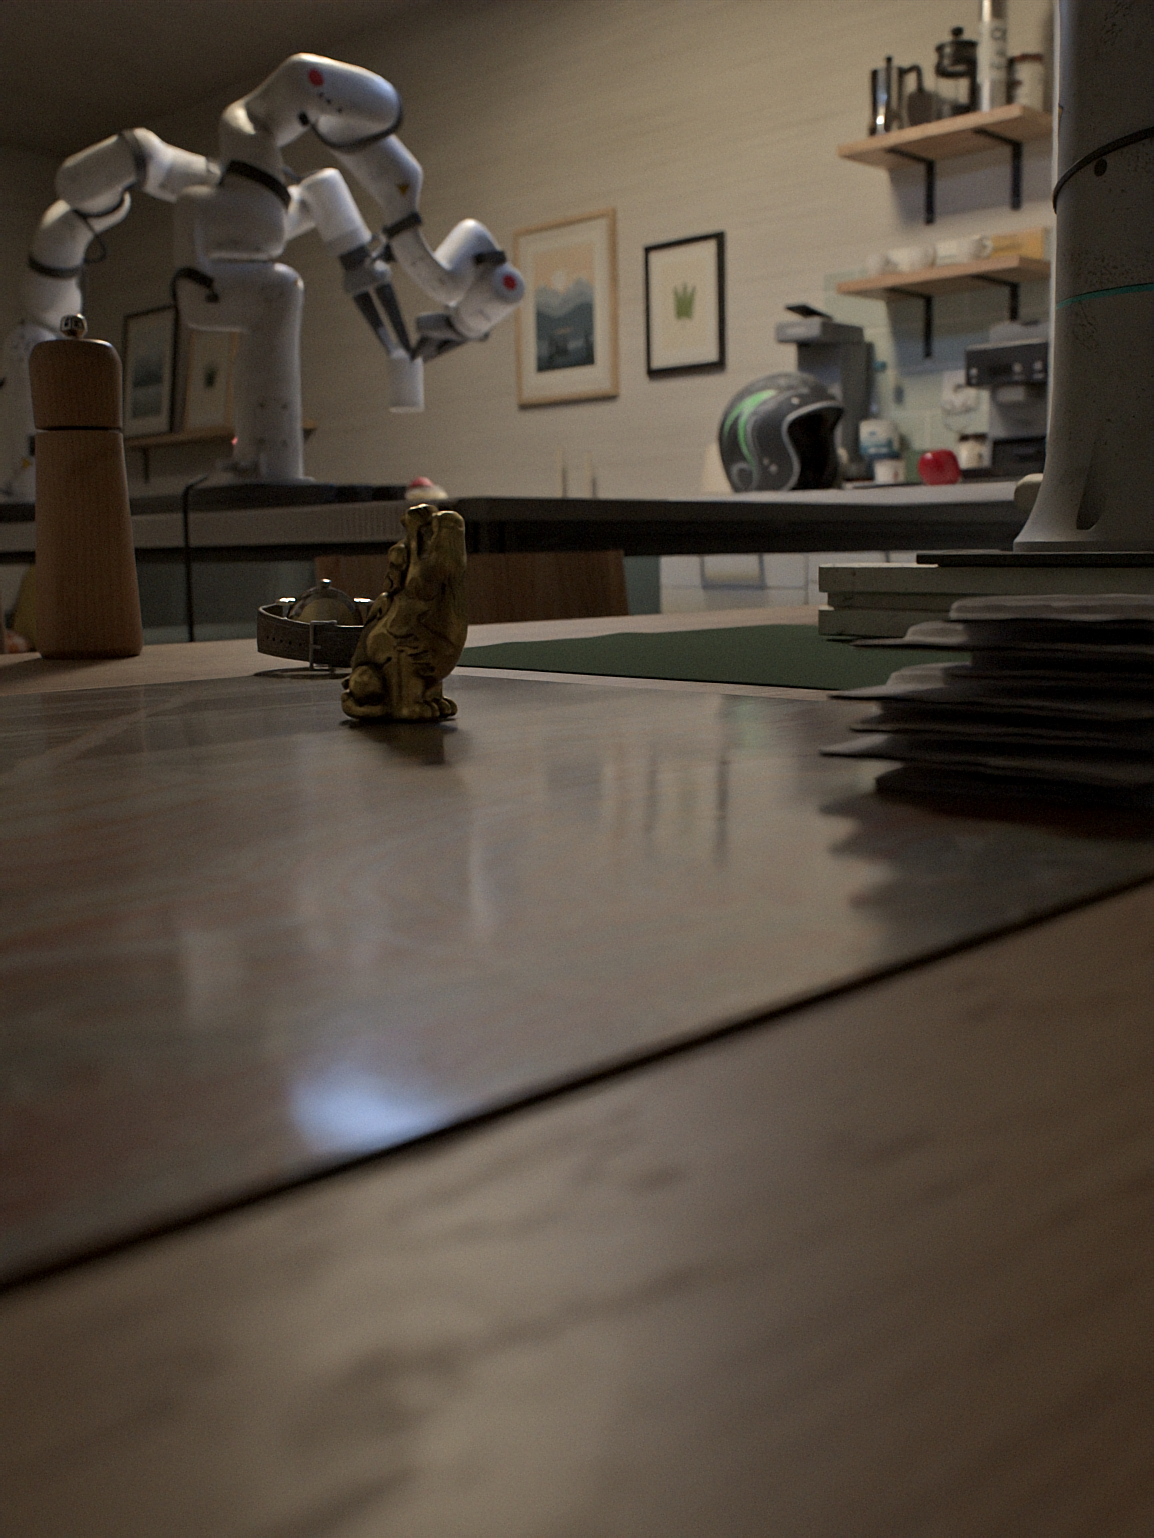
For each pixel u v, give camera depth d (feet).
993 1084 0.497
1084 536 2.343
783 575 10.325
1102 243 2.327
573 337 14.131
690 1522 0.274
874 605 2.753
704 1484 0.286
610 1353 0.334
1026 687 1.146
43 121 18.878
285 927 0.699
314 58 7.085
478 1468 0.292
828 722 1.477
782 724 1.466
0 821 0.991
